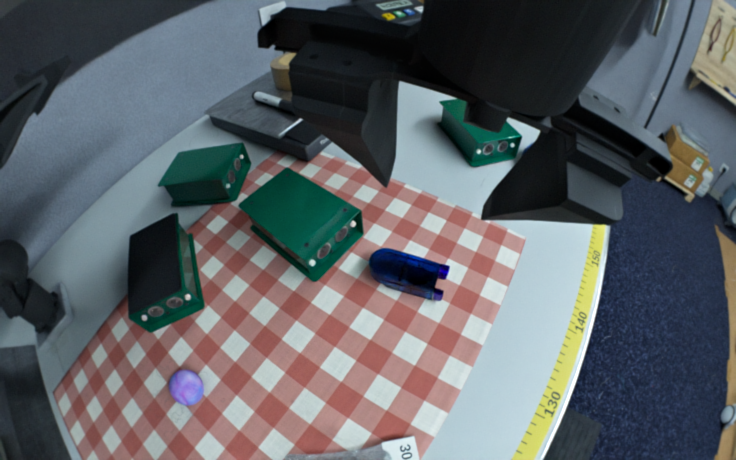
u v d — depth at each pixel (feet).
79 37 0.942
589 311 0.920
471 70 0.222
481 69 0.216
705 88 3.797
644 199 5.056
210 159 1.325
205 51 1.729
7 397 0.508
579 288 0.982
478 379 0.830
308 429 0.761
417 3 2.015
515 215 0.430
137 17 1.187
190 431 0.734
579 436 2.659
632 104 5.732
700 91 3.963
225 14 1.680
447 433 0.737
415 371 0.860
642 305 3.623
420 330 0.943
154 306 0.904
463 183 1.352
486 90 0.230
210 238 1.222
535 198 0.371
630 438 2.446
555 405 0.740
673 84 4.491
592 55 0.170
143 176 1.573
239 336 0.949
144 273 0.932
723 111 3.663
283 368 0.881
